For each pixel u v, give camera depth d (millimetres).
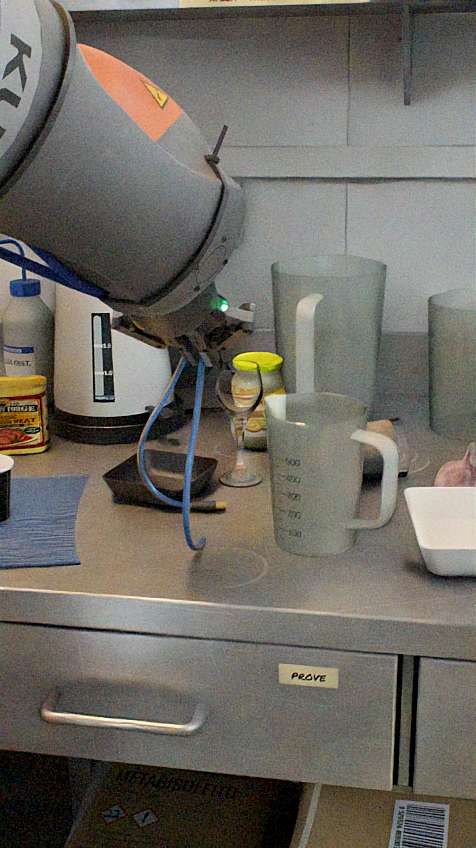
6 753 1782
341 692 882
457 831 1121
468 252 1364
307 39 1315
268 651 882
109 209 543
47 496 1099
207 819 1285
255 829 1307
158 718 926
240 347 1446
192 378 1328
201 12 1183
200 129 1376
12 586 908
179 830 1266
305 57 1322
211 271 644
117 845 1242
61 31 499
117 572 931
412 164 1320
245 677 895
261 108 1353
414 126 1325
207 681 903
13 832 1651
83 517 1049
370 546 975
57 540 994
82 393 1254
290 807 1490
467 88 1299
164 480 1136
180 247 594
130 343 1242
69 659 923
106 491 1114
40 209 523
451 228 1358
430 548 888
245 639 878
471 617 845
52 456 1219
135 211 554
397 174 1327
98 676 923
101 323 1229
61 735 952
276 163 1351
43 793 1796
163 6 1110
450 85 1302
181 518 1043
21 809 1702
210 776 1368
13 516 1051
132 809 1300
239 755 923
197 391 930
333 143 1351
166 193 565
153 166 554
